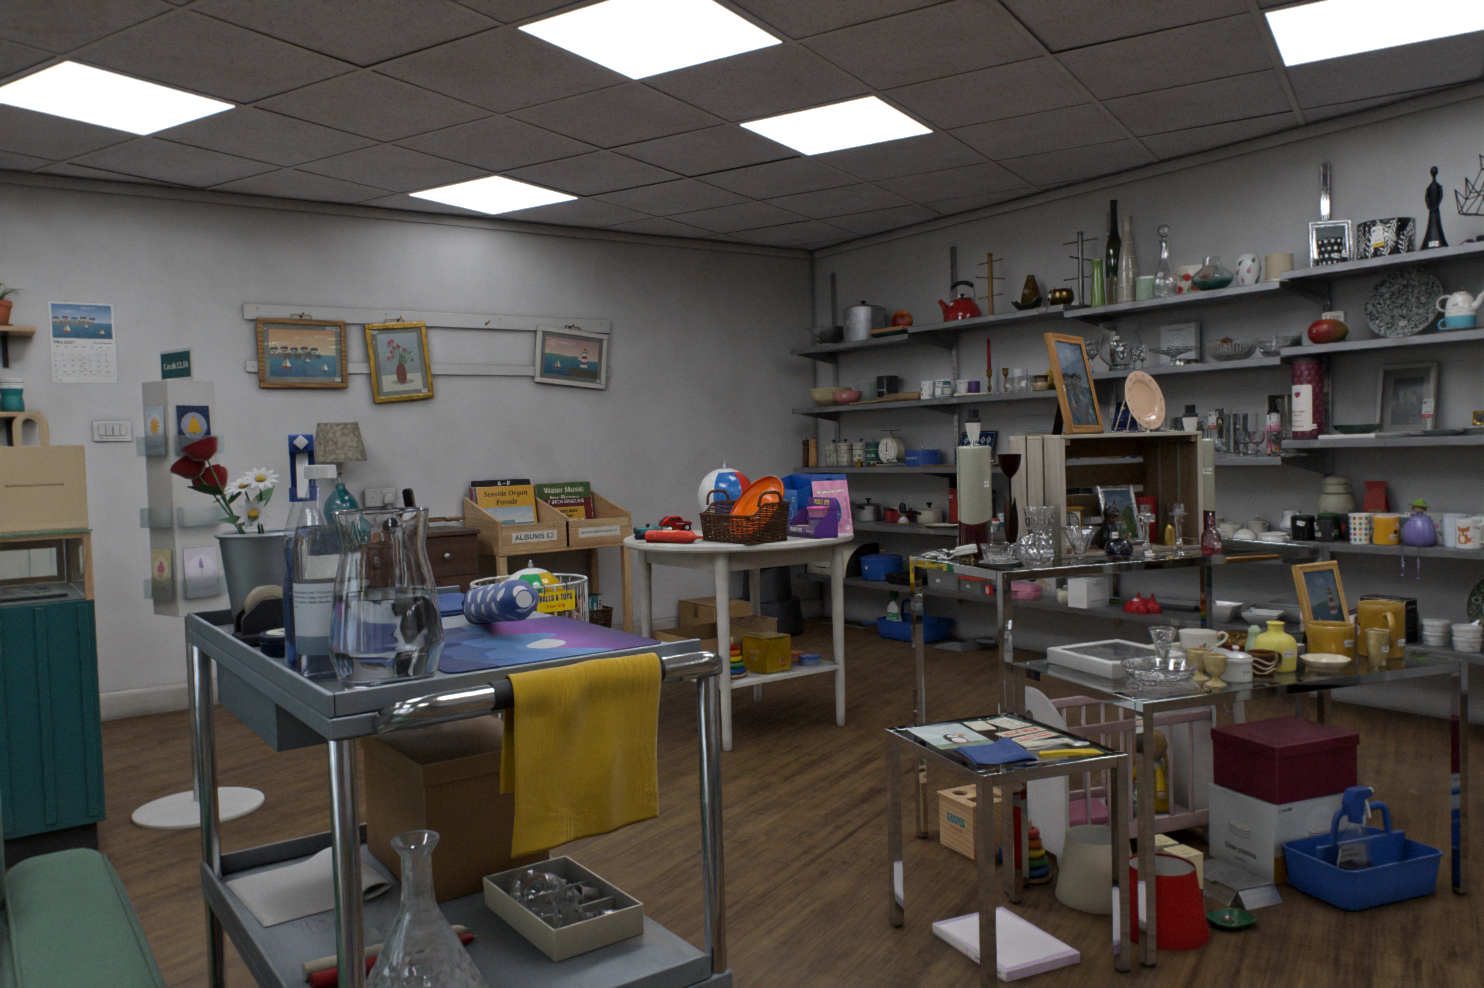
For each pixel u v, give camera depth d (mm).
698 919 2580
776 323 6855
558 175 4910
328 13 3048
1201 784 2985
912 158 4787
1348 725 4094
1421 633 3939
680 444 6463
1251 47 3543
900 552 6494
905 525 6048
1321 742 2721
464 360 5695
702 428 6550
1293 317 4547
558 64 3504
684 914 2610
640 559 4408
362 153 4463
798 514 4239
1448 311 3826
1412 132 4149
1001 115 4205
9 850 3051
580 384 6048
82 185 4694
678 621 6457
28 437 4607
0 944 1237
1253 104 4169
